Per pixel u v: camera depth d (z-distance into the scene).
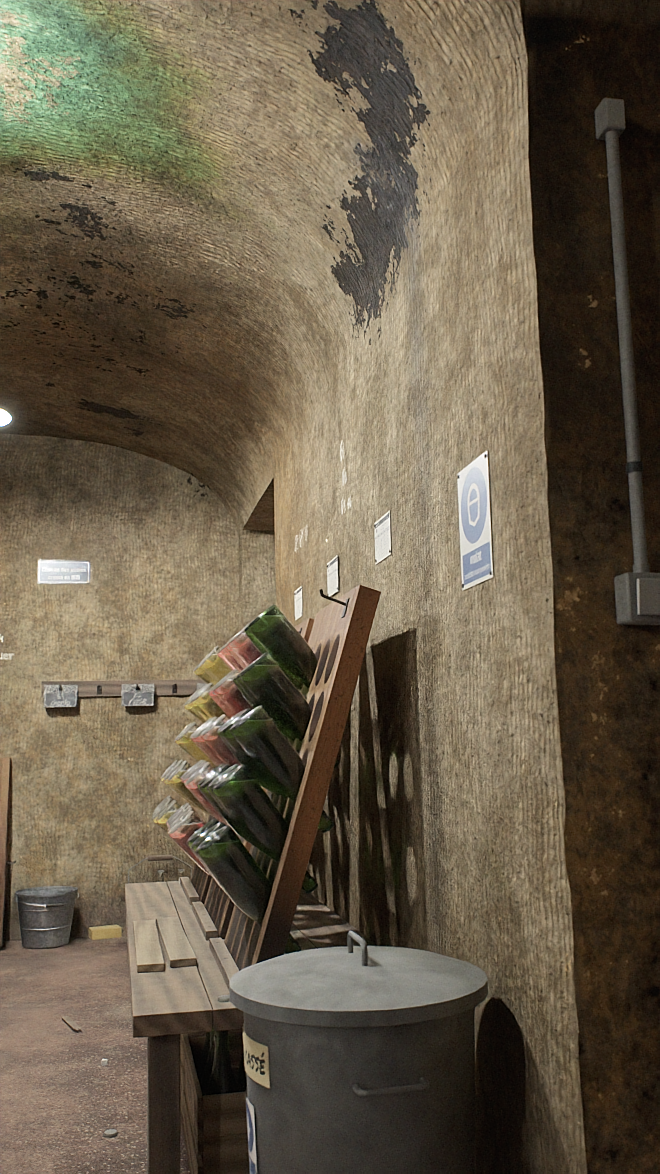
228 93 2.304
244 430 4.223
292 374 3.434
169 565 5.295
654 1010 1.453
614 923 1.463
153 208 2.921
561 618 1.525
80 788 5.046
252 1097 1.579
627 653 1.529
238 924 2.362
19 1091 2.735
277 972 1.630
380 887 2.455
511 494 1.667
